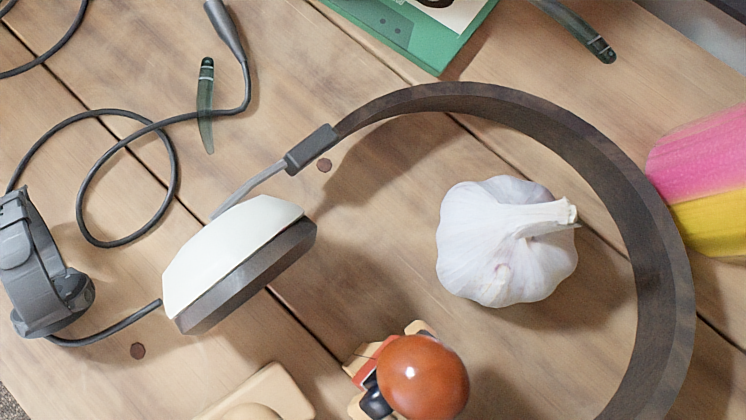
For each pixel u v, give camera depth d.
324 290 0.330
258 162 0.353
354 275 0.329
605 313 0.308
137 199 0.357
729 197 0.273
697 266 0.308
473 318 0.316
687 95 0.330
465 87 0.320
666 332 0.281
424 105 0.331
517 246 0.281
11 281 0.292
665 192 0.307
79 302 0.308
